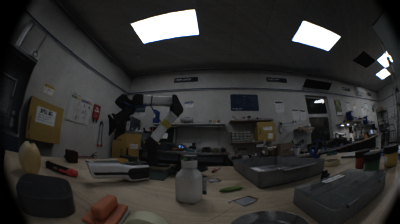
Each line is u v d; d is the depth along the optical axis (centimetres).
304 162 43.1
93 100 192.3
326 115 256.8
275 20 153.2
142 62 275.0
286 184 30.4
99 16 122.4
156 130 68.0
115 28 159.8
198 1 136.4
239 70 301.5
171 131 263.4
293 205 17.1
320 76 262.6
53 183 8.8
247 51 242.1
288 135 251.8
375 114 208.9
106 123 231.7
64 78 116.4
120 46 208.5
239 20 167.5
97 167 24.1
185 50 246.1
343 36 119.4
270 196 24.4
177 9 148.3
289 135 251.5
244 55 255.5
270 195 25.0
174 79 310.6
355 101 242.6
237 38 208.8
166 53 251.9
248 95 283.4
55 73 95.6
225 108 280.8
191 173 25.4
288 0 109.1
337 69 224.0
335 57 185.6
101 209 9.7
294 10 122.3
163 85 309.8
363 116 223.6
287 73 289.3
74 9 82.1
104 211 10.0
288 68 279.7
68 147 125.9
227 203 23.7
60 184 10.0
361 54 126.3
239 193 29.4
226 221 16.2
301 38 173.2
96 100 200.8
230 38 210.5
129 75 303.8
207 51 250.0
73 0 65.5
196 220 16.7
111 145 243.2
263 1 124.2
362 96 240.7
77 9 85.9
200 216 18.2
